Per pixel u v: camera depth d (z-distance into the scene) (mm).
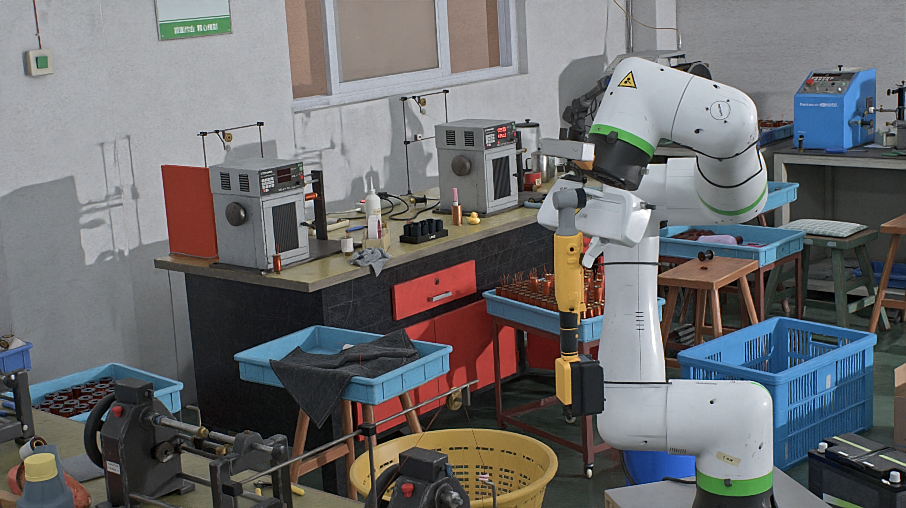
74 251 4869
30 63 4632
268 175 4312
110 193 4964
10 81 4611
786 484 2600
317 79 8272
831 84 6474
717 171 2166
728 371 4498
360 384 3781
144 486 2594
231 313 4618
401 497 2115
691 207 2424
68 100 4792
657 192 2440
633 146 2031
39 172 4729
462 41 9295
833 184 6952
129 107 5187
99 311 4976
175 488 2653
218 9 5466
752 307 5210
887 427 4840
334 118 6037
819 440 4610
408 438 2905
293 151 5864
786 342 5024
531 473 2827
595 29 7542
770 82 7590
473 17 9362
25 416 2992
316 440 4469
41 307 4786
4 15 4572
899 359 5593
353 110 6125
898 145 6286
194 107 5427
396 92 6423
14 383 2878
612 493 2604
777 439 4426
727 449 2381
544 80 7221
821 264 6890
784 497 2541
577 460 4695
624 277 2449
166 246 5384
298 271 4348
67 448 2962
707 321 6310
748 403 2375
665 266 7067
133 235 5256
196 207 4608
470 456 2922
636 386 2420
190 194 4613
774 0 7477
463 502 2162
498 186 5115
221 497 2354
